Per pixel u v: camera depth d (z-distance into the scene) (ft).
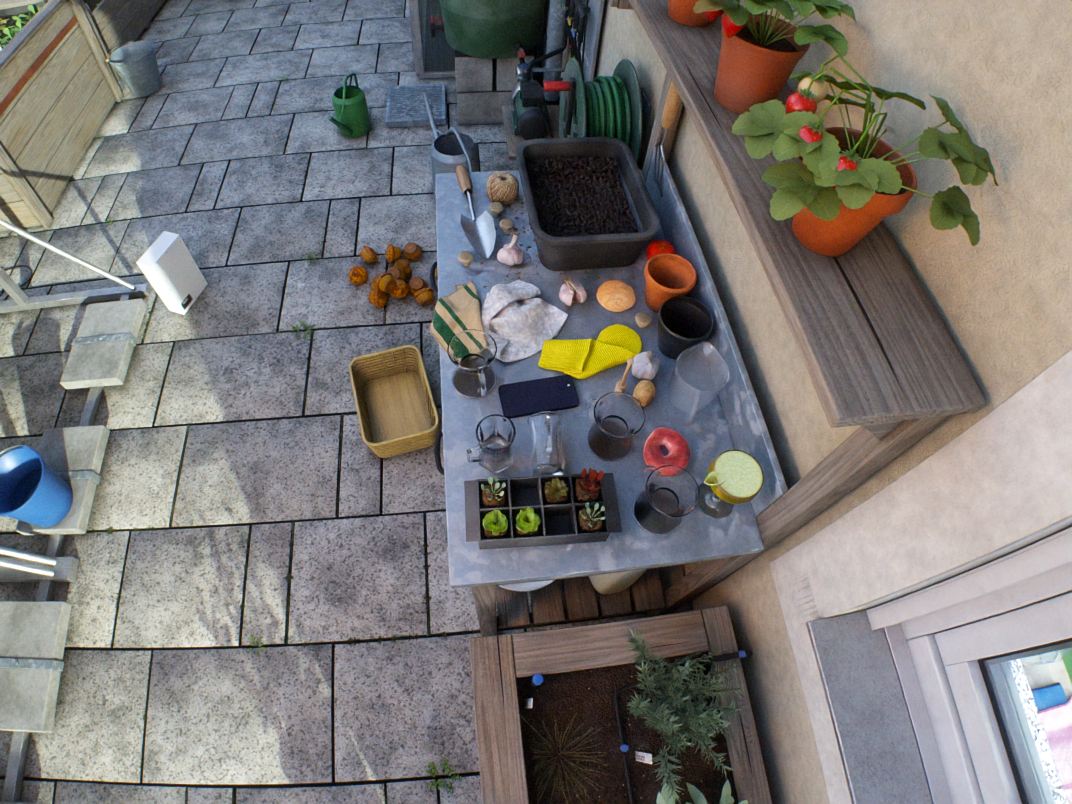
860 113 2.271
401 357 6.757
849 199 1.538
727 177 2.264
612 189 4.265
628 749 3.462
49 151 8.047
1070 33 1.271
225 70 10.624
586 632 3.632
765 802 3.114
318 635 5.343
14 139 7.188
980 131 1.665
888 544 2.326
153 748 4.628
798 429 3.042
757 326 3.424
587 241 3.759
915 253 2.065
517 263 4.072
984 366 1.777
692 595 4.507
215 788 4.521
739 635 3.903
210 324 7.223
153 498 5.930
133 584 5.422
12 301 7.099
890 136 1.909
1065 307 1.439
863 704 2.588
